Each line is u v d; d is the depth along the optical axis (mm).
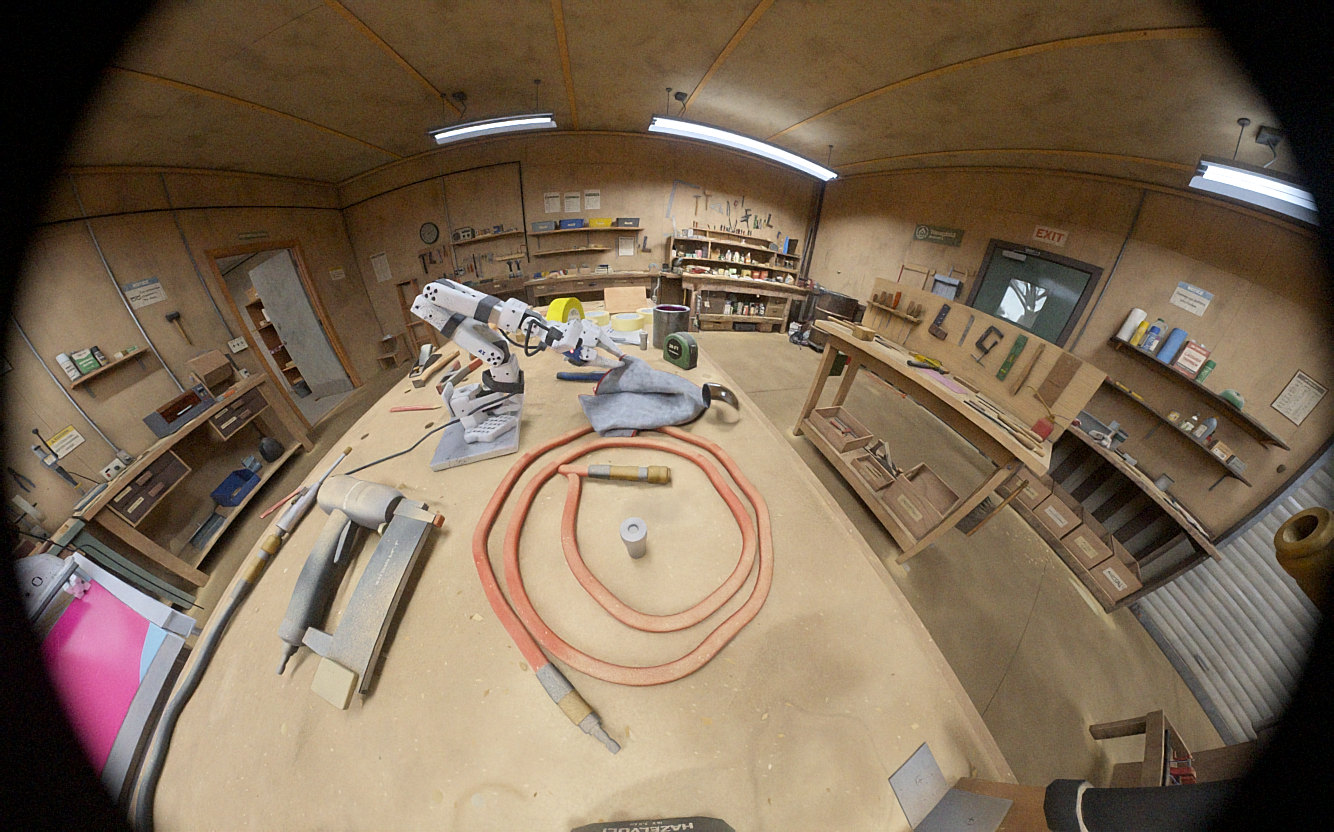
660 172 2530
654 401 395
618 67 958
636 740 105
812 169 1991
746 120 1672
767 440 387
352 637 89
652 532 255
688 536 253
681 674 140
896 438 1823
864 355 1095
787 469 337
